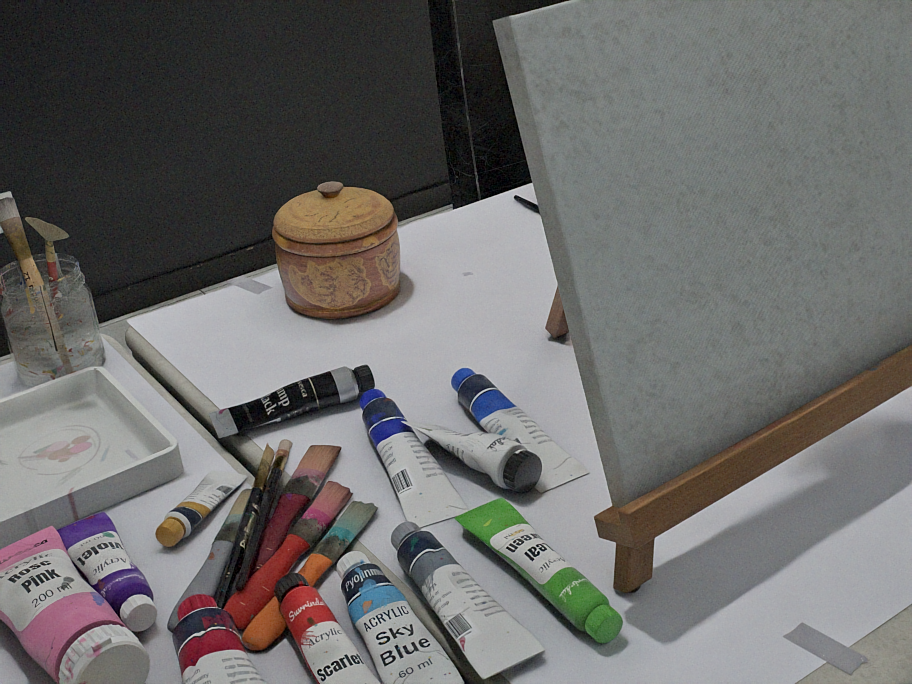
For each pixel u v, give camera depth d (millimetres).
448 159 1781
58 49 2510
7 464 959
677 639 742
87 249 2711
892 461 884
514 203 1352
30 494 921
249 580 805
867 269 852
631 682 713
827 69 816
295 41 2821
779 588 776
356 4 2878
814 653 725
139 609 771
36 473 945
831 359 836
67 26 2503
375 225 1111
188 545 860
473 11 1688
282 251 1127
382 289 1140
